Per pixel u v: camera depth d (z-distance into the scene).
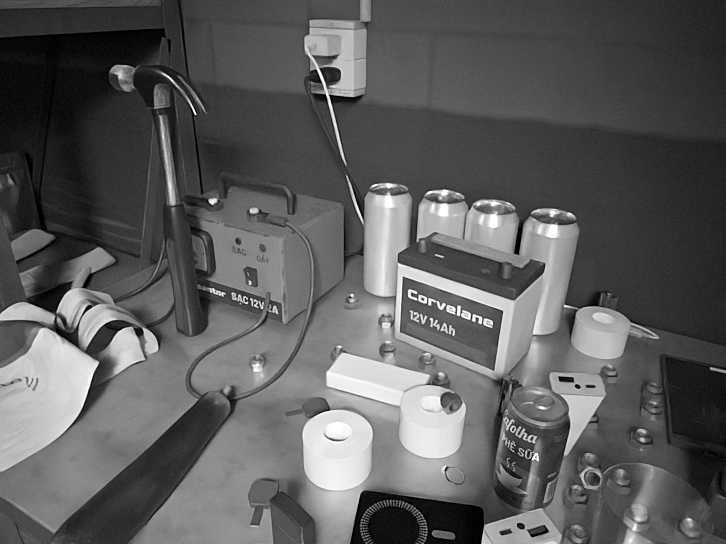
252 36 0.891
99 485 0.498
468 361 0.653
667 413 0.585
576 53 0.674
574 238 0.663
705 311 0.717
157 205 1.169
